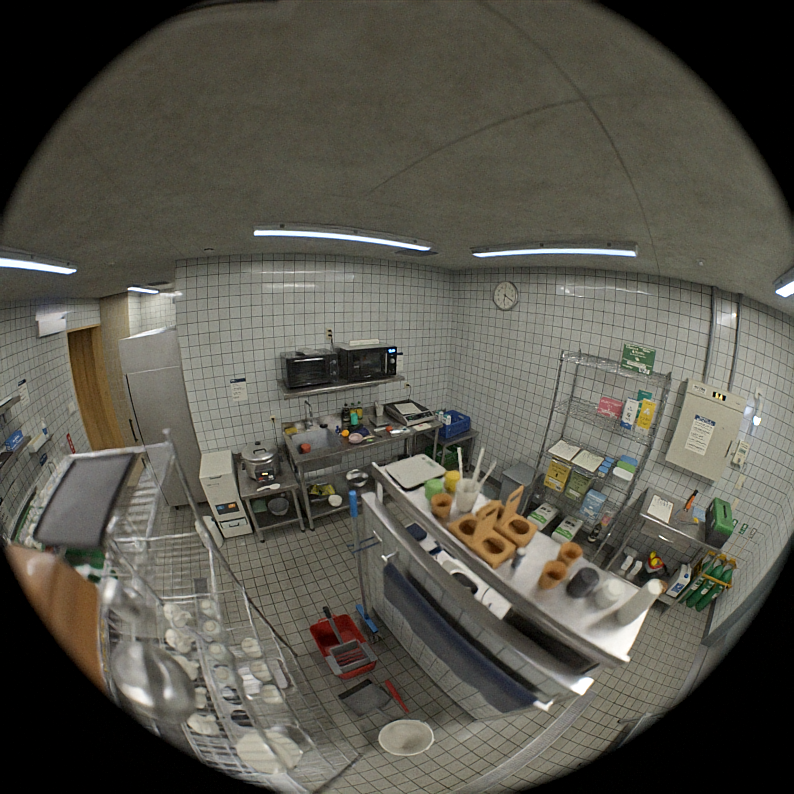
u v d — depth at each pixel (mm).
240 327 2014
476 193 839
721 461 783
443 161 623
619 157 340
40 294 617
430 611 662
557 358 2174
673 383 1261
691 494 1047
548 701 266
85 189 217
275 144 476
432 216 1180
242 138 405
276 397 2347
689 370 1129
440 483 966
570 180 562
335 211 1109
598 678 533
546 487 2324
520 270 2345
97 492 265
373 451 3129
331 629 1202
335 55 194
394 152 585
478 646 554
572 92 201
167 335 1722
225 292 1862
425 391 3337
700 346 1023
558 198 718
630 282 1459
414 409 2858
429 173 715
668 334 1258
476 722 518
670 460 1194
